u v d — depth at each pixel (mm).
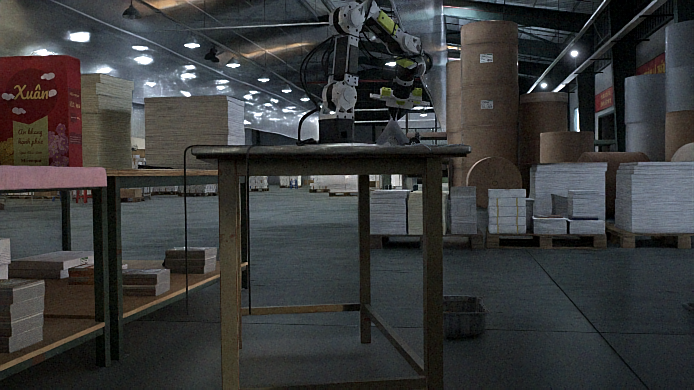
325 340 2969
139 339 3023
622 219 6853
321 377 2427
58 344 2273
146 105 3873
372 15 2038
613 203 10552
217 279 3789
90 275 3451
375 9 2041
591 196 6449
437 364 1837
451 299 3374
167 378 2435
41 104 2764
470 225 6552
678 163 6382
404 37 2136
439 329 1835
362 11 2008
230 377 1755
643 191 6469
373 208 6595
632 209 6484
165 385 2354
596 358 2636
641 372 2446
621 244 6441
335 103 1967
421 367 1946
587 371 2466
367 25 2105
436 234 1826
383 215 6586
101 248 2560
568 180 7874
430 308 1830
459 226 6568
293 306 2870
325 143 1890
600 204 7835
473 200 6548
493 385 2315
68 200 4510
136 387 2335
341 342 2930
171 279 3605
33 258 3806
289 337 3031
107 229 2593
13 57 2771
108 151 3972
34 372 2528
